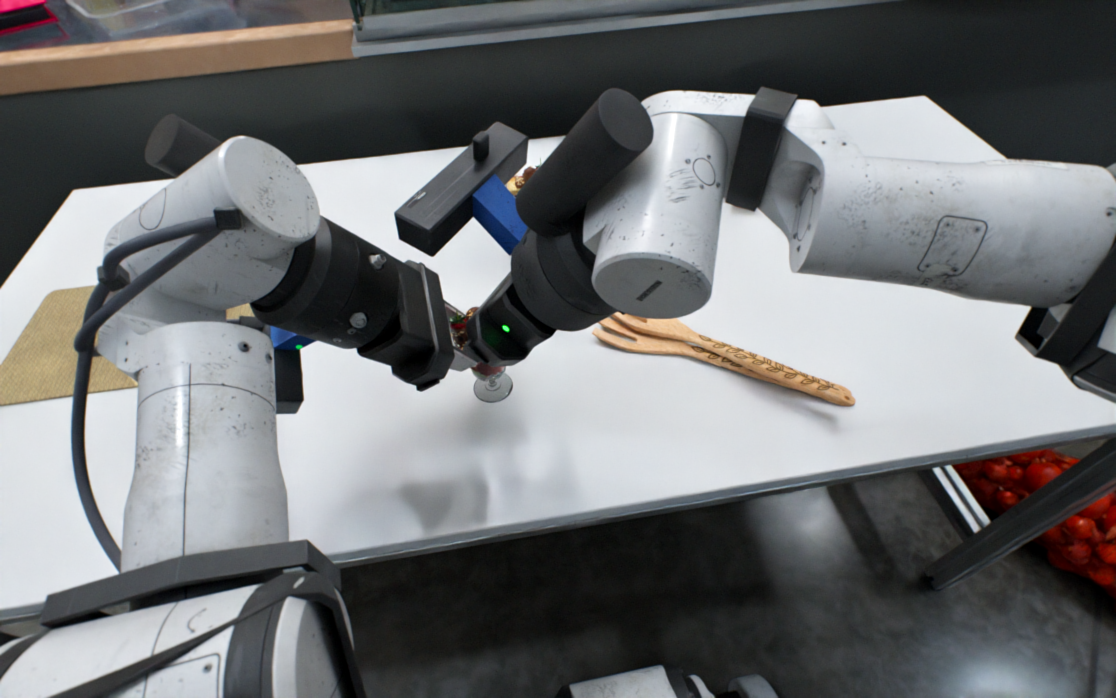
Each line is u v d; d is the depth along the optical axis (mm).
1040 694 1039
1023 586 1164
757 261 757
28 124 941
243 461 275
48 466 581
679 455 566
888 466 565
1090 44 1193
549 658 1103
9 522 541
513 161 406
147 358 282
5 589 499
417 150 1101
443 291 738
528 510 532
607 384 628
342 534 522
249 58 921
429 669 1097
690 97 303
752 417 593
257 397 295
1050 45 1177
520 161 417
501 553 1244
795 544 1237
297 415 613
